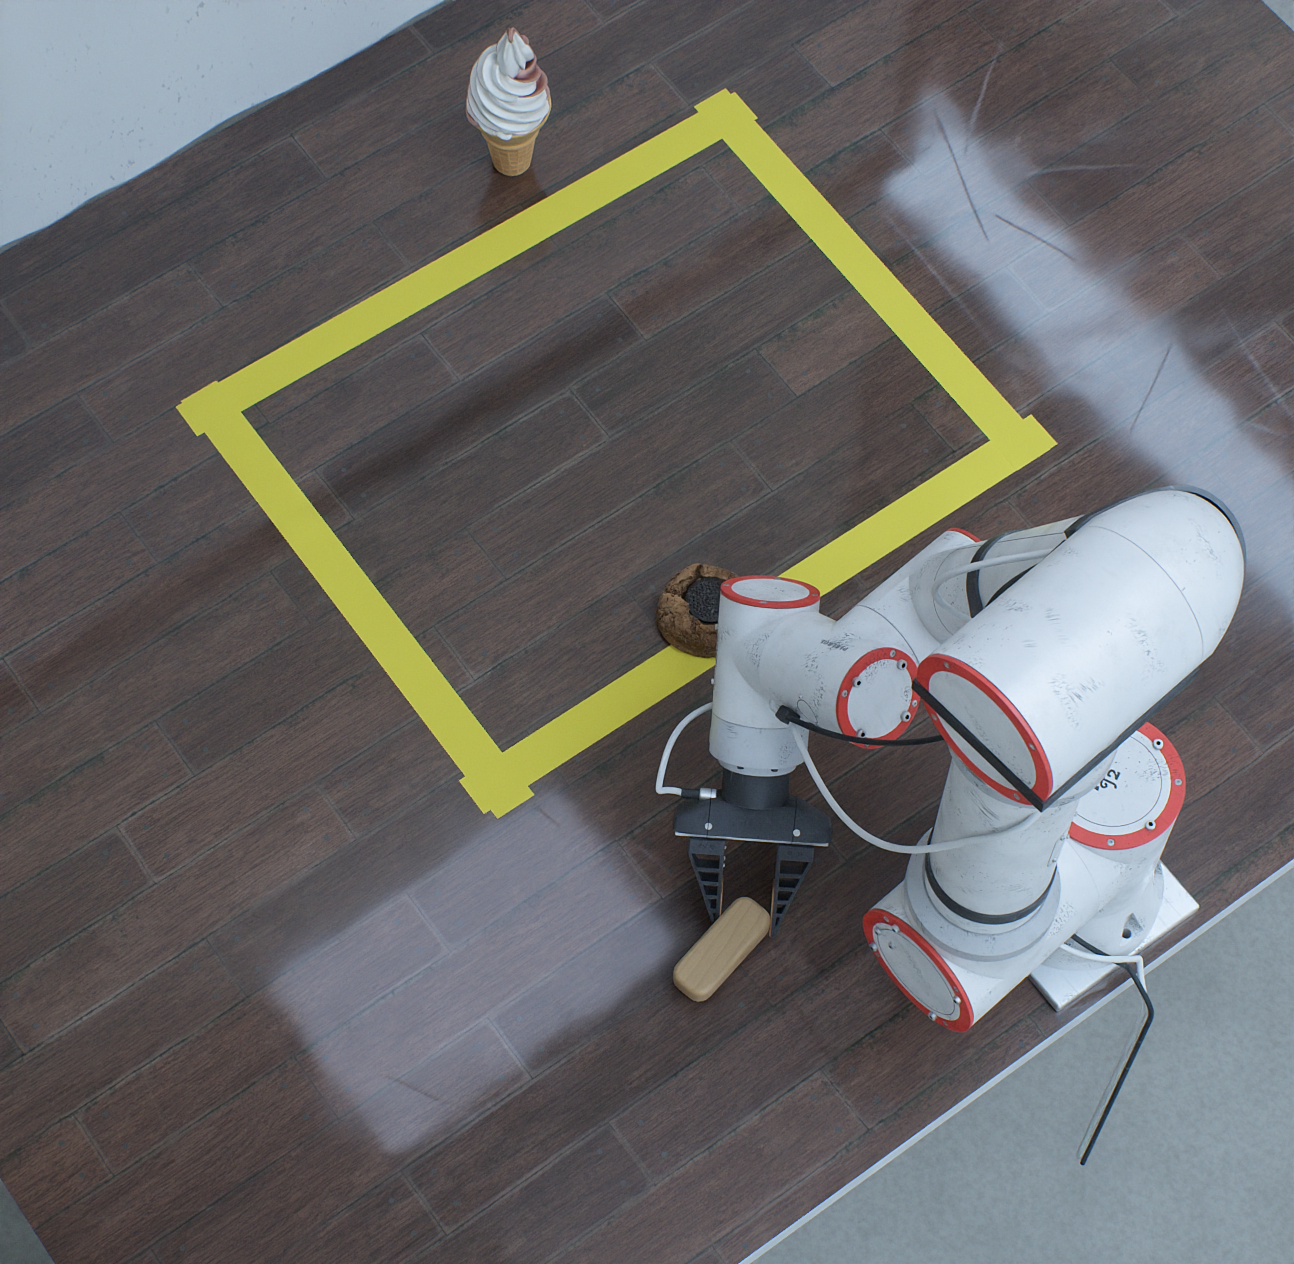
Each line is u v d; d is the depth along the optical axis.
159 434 2.597
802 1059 2.334
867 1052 2.337
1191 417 2.616
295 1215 2.271
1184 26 2.821
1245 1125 3.162
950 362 2.640
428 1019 2.346
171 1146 2.296
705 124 2.761
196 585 2.527
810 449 2.596
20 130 2.573
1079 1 2.834
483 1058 2.332
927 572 2.190
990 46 2.807
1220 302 2.673
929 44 2.807
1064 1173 3.135
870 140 2.754
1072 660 1.777
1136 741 2.219
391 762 2.451
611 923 2.386
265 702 2.476
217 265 2.681
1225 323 2.663
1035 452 2.597
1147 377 2.635
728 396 2.621
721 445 2.597
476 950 2.374
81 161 2.666
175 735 2.461
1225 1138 3.155
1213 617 1.820
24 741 2.457
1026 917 2.104
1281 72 2.796
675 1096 2.319
